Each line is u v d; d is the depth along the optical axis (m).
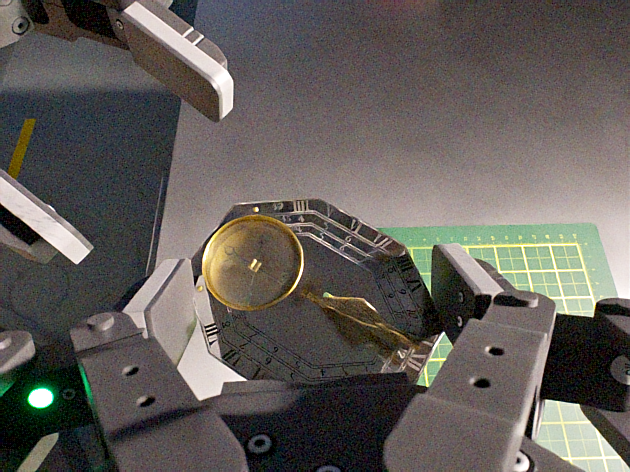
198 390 0.384
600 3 0.573
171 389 0.066
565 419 0.364
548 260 0.423
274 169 0.477
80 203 1.517
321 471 0.058
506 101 0.509
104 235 1.463
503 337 0.075
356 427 0.066
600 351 0.089
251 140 0.494
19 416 0.091
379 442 0.063
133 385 0.068
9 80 1.763
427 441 0.051
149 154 1.595
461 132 0.492
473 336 0.076
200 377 0.388
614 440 0.088
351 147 0.487
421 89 0.519
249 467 0.060
